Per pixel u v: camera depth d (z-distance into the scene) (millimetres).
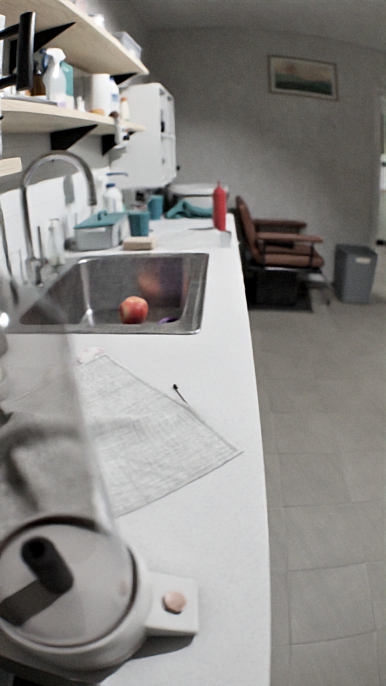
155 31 2216
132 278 1159
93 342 671
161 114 1662
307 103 2478
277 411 1870
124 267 1145
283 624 918
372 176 2735
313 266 2661
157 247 1223
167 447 440
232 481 393
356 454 1564
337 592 992
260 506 360
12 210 884
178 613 239
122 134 1095
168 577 266
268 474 1515
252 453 428
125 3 1459
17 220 919
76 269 1114
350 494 1370
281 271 2697
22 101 510
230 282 912
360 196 2853
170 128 2081
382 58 2069
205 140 2767
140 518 352
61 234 1233
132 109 1552
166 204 2726
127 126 1240
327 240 3113
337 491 1394
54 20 572
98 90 1099
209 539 329
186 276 1137
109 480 383
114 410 501
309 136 2641
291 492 1418
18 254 950
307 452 1607
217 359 609
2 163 390
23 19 260
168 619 231
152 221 1642
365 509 1290
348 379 2082
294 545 1195
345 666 727
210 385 549
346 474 1468
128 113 1467
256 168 2855
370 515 1259
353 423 1749
